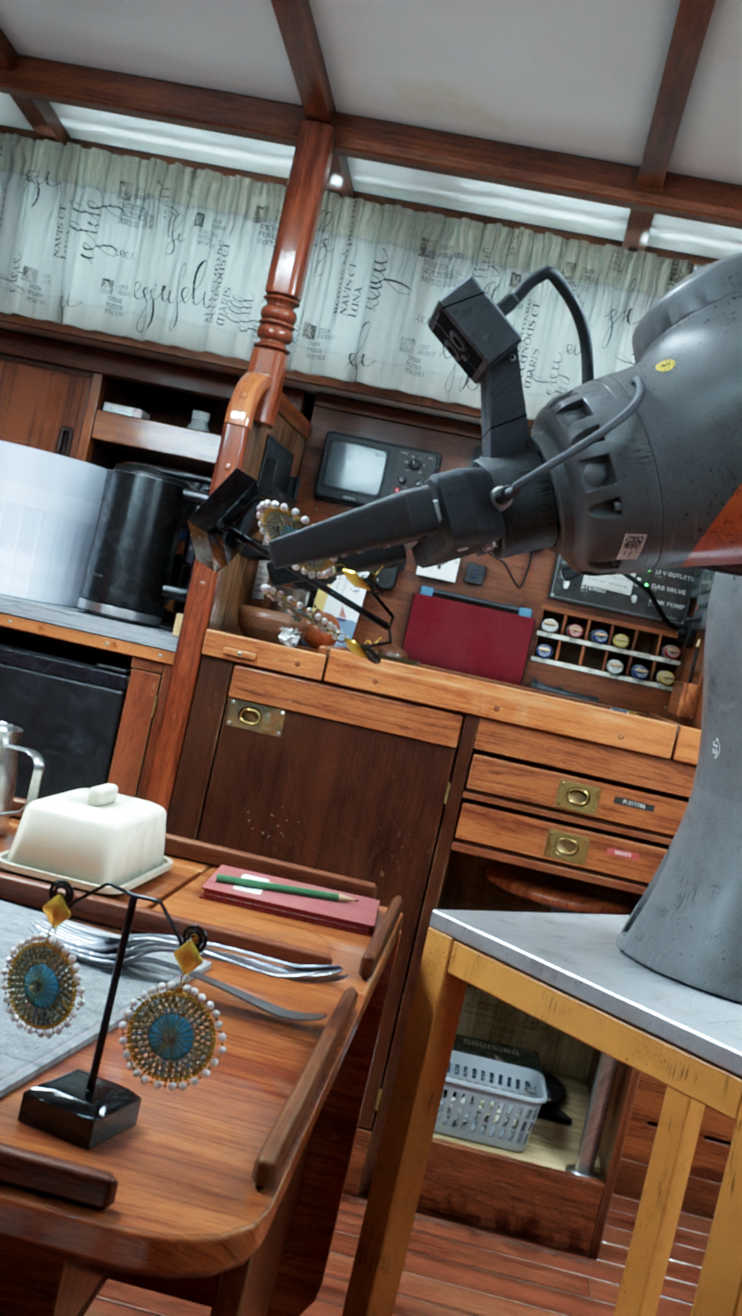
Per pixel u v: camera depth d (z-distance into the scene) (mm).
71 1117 589
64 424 2945
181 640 2282
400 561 717
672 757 2210
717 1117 2536
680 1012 986
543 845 2239
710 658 1135
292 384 2833
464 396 2595
